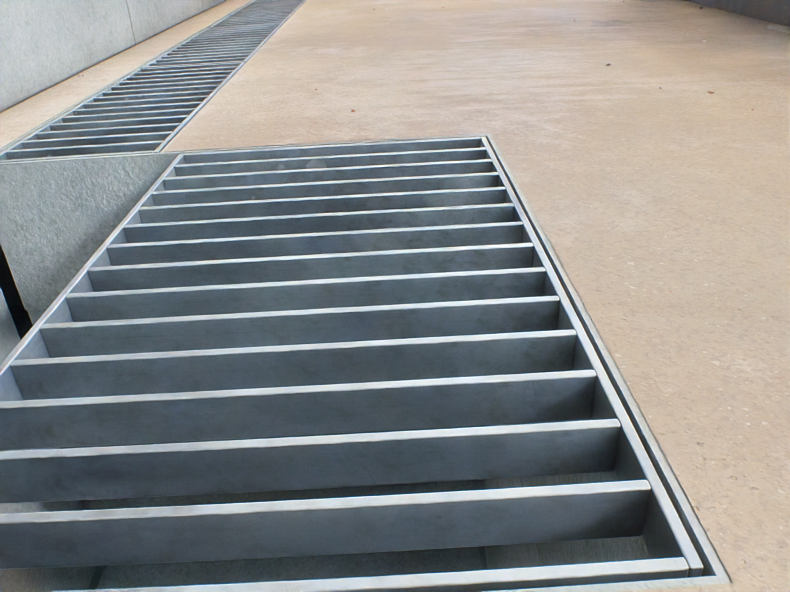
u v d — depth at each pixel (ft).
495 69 2.560
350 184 1.513
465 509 0.672
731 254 1.104
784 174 1.425
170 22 4.254
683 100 2.021
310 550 0.695
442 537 0.692
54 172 1.797
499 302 1.005
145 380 0.937
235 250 1.267
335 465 0.767
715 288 1.008
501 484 1.946
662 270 1.066
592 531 0.695
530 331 1.031
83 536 0.676
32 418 0.843
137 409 0.840
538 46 2.983
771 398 0.775
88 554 0.690
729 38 2.985
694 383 0.808
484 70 2.552
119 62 3.169
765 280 1.022
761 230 1.181
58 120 2.204
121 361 0.920
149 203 1.497
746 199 1.310
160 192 1.510
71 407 0.836
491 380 0.836
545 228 1.230
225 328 1.012
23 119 2.223
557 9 4.179
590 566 0.589
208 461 0.758
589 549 0.985
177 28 4.252
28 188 1.817
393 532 0.686
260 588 0.585
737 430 0.731
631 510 0.681
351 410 0.851
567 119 1.883
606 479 0.884
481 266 1.191
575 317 0.957
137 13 3.679
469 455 0.766
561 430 0.752
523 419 0.867
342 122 1.965
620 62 2.582
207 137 1.894
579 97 2.106
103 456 0.751
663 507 0.644
